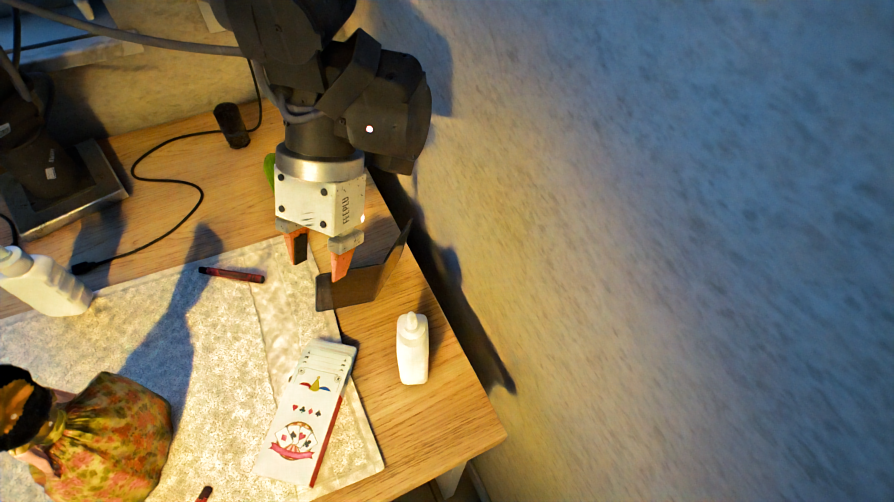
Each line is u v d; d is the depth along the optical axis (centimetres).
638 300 29.7
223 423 48.4
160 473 46.0
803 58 16.3
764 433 24.0
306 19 27.9
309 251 61.2
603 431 40.9
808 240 18.4
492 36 34.6
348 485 46.6
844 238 17.1
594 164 28.9
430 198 64.3
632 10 22.2
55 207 62.0
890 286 16.3
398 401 51.3
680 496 33.3
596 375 38.4
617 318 32.6
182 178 67.8
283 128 74.3
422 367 47.1
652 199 25.4
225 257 60.2
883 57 14.3
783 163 18.2
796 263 19.2
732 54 18.5
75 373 51.3
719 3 18.3
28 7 31.8
